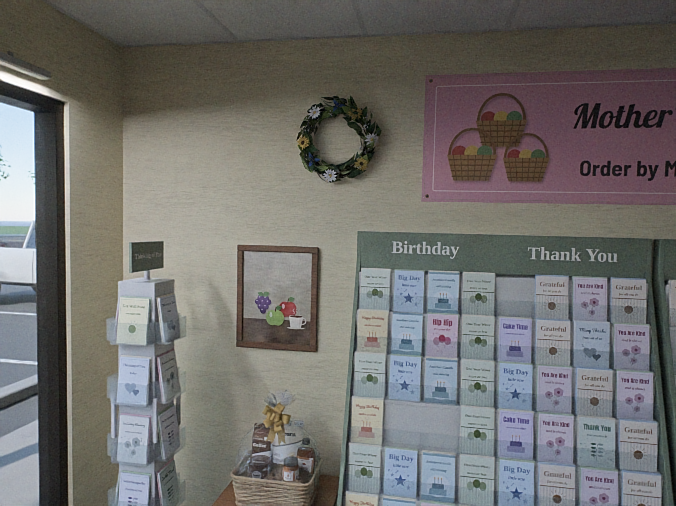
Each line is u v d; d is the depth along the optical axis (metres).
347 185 2.324
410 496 1.987
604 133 2.111
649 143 2.081
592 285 2.055
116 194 2.479
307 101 2.335
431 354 2.113
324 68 2.312
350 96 2.236
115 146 2.459
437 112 2.229
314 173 2.349
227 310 2.466
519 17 2.030
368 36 2.264
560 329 2.034
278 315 2.408
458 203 2.239
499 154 2.189
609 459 1.901
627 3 1.883
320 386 2.403
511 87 2.167
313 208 2.359
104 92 2.363
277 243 2.400
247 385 2.469
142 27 2.229
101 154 2.357
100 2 1.982
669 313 2.006
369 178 2.304
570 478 1.891
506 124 2.177
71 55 2.142
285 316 2.402
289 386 2.431
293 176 2.368
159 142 2.479
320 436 2.417
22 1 1.880
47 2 1.986
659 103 2.064
